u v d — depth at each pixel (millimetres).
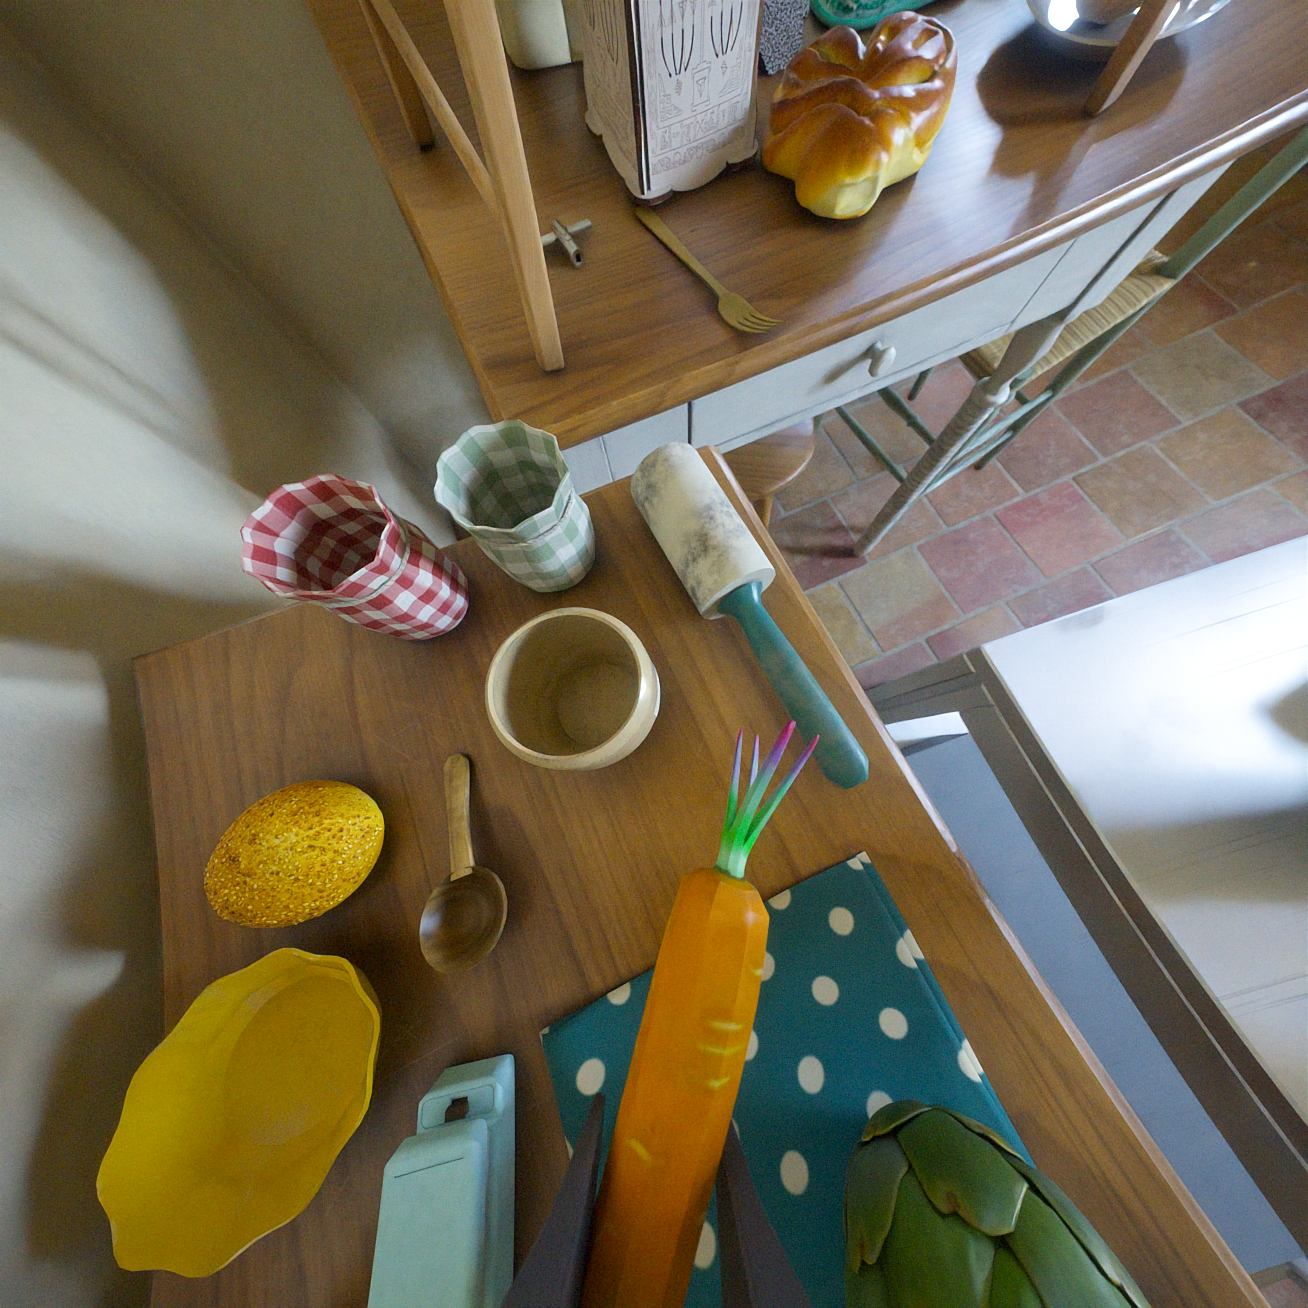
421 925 194
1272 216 1370
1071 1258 127
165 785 234
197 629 319
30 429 292
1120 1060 612
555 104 402
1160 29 346
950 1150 145
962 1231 130
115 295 410
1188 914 209
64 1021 200
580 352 328
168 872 222
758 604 221
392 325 731
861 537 1033
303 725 241
